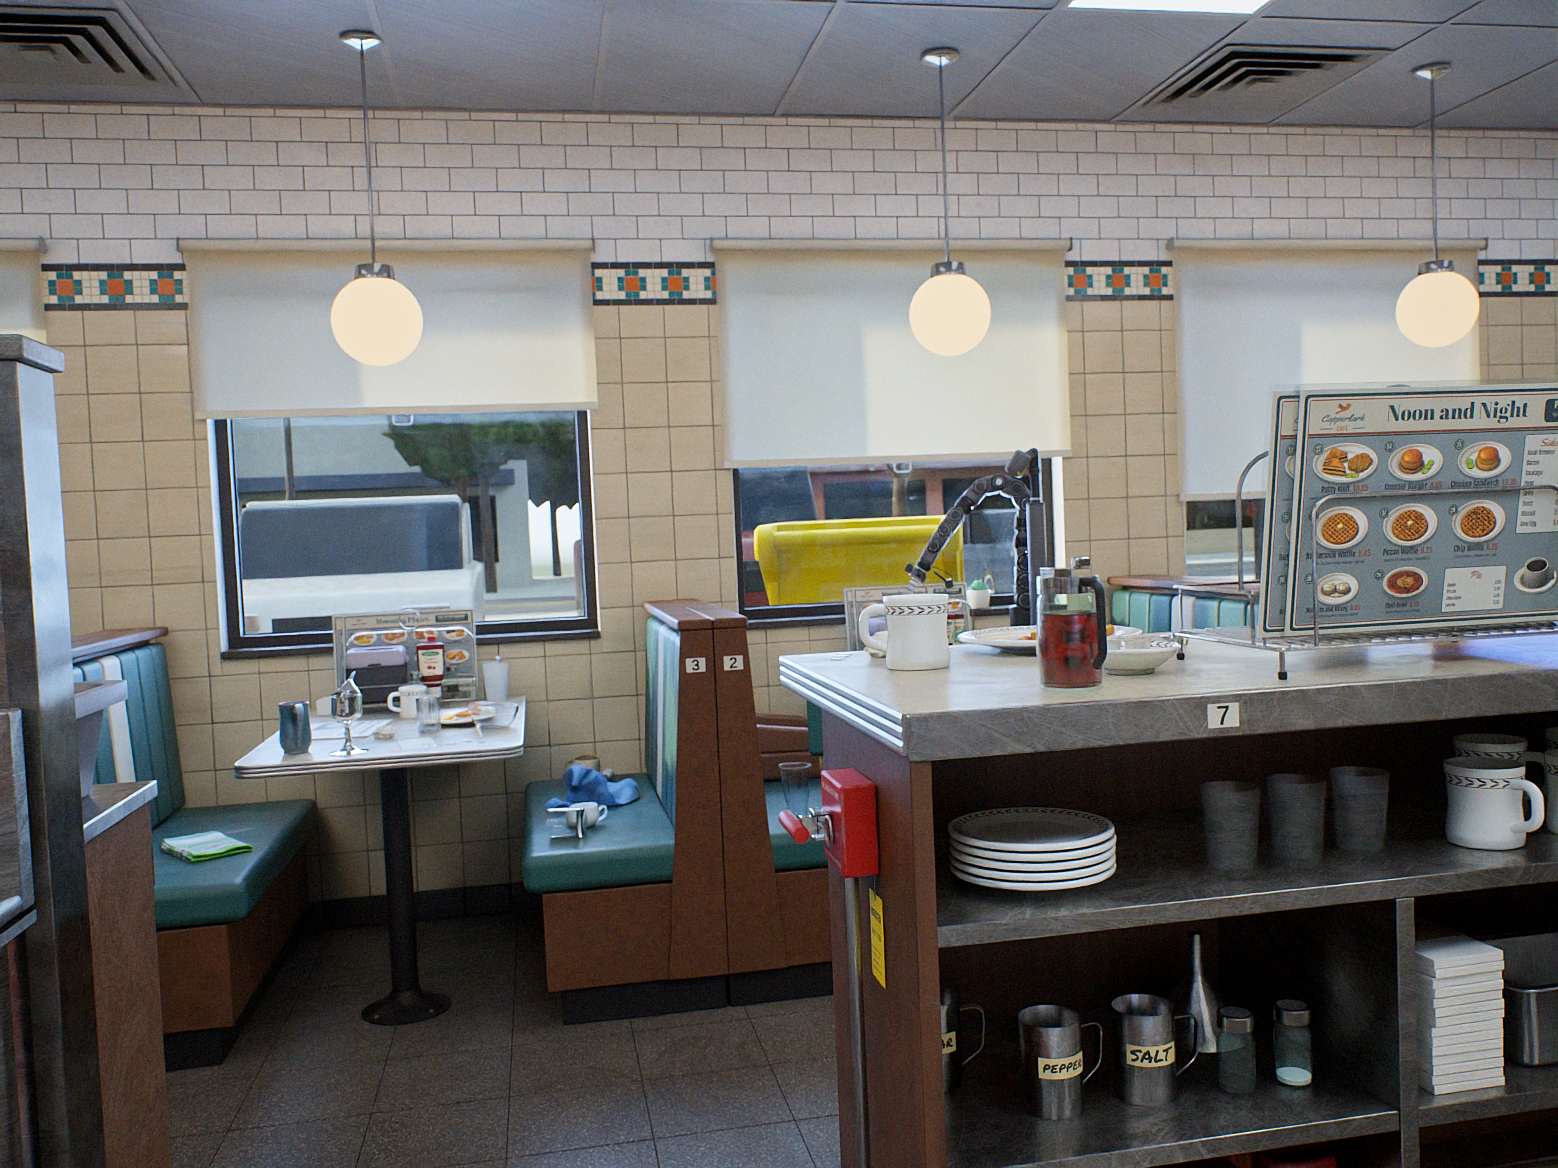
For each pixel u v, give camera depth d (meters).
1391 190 5.020
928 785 1.260
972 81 4.277
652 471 4.511
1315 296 4.949
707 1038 3.276
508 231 4.389
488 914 4.452
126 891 2.026
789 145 4.563
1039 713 1.276
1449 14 3.869
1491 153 5.098
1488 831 1.455
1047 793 1.684
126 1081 1.981
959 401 4.692
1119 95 4.484
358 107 4.270
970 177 4.693
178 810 4.252
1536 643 1.633
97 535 4.177
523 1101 2.954
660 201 4.483
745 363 4.537
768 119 4.545
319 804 4.337
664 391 4.509
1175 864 1.455
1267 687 1.337
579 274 4.417
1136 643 1.484
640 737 4.535
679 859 3.415
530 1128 2.816
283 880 3.914
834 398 4.603
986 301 3.992
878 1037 1.436
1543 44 4.162
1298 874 1.394
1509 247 5.128
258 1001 3.662
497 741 3.419
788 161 4.566
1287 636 1.425
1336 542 1.406
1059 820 1.464
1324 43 4.066
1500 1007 1.421
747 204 4.543
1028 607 3.813
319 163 4.265
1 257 4.073
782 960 3.478
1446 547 1.432
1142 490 4.865
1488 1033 1.418
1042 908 1.312
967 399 4.698
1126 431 4.844
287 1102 3.003
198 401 4.199
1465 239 5.032
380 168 4.303
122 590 4.196
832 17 3.678
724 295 4.515
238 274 4.209
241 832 3.790
